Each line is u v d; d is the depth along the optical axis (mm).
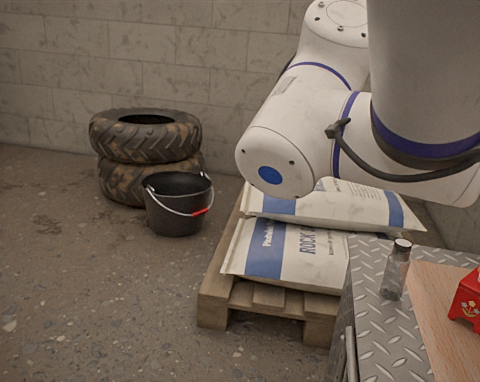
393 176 345
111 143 1904
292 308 1226
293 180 419
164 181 1964
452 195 371
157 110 2304
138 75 2507
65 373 1078
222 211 2100
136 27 2400
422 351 536
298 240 1312
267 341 1244
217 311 1245
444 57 214
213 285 1273
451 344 551
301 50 489
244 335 1261
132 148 1890
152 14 2352
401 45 222
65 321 1262
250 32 2272
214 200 2225
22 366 1089
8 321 1244
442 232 2008
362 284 671
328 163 419
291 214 1349
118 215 1971
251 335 1263
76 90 2636
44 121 2775
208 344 1214
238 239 1442
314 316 1193
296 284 1233
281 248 1261
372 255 764
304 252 1245
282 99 432
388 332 566
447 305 633
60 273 1494
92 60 2536
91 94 2624
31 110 2765
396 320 591
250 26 2260
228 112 2470
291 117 412
